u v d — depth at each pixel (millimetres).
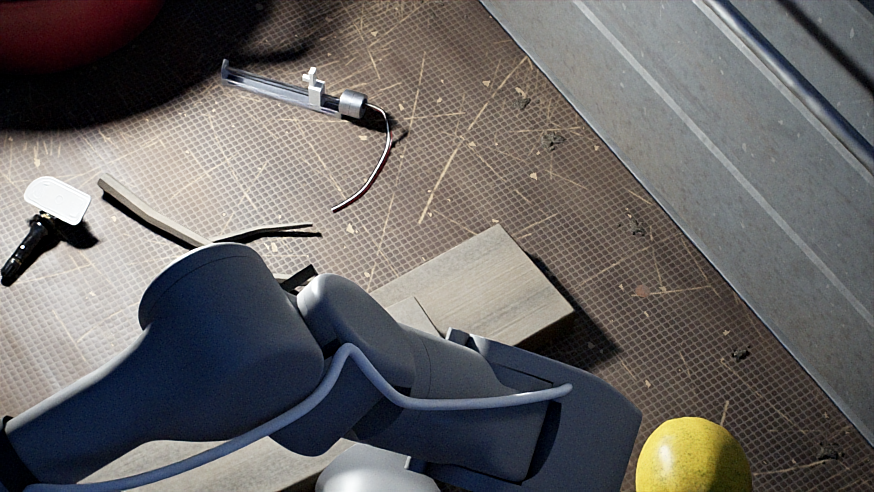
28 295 1325
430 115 1435
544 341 1308
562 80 1452
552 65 1455
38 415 820
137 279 1336
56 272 1337
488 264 1326
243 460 1201
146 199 1379
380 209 1380
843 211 1183
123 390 819
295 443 888
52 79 1446
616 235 1372
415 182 1396
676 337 1320
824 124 1081
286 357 815
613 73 1373
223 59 1463
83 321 1313
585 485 1032
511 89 1453
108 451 823
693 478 1174
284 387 829
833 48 1113
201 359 809
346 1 1504
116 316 1317
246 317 813
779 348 1317
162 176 1392
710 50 1238
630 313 1331
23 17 1356
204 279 827
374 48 1475
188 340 815
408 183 1395
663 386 1296
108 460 828
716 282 1350
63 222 1364
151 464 1197
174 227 1351
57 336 1305
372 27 1488
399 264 1351
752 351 1315
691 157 1325
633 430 1060
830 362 1281
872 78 1092
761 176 1252
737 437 1273
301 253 1354
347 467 1099
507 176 1402
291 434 884
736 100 1237
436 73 1461
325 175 1397
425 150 1413
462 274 1320
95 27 1395
